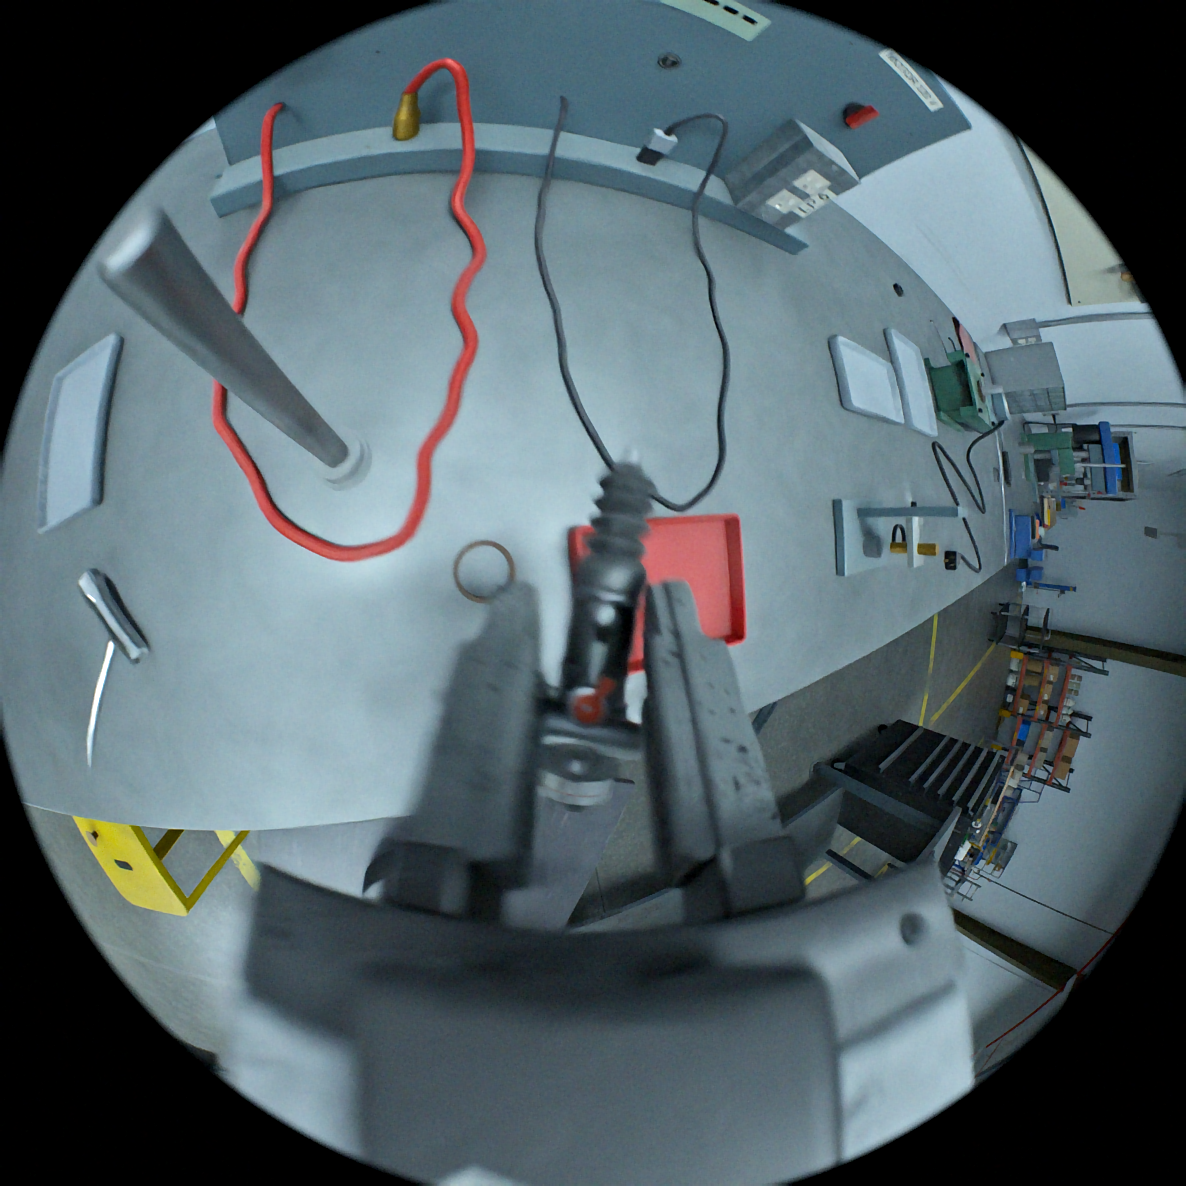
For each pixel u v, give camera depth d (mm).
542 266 212
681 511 276
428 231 179
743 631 292
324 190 132
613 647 108
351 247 159
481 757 59
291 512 180
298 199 125
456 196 168
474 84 95
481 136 146
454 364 207
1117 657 2515
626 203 230
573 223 218
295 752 191
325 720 199
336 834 321
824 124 120
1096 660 3161
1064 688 3575
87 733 94
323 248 150
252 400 75
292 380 166
